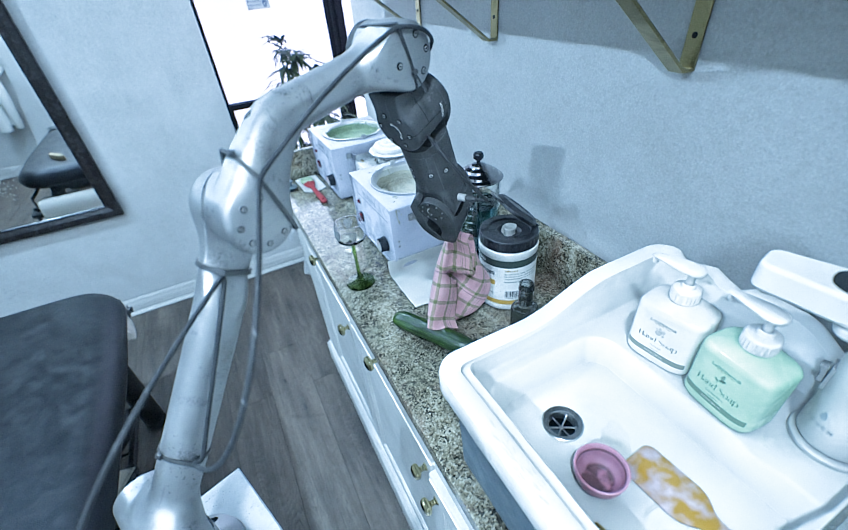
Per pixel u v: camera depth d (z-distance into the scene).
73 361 1.166
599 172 0.814
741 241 0.619
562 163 0.896
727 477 0.436
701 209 0.657
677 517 0.409
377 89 0.419
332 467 1.568
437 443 0.626
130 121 1.943
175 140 2.065
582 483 0.419
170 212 2.222
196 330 0.376
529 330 0.536
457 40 1.086
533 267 0.811
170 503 0.409
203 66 1.965
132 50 1.818
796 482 0.397
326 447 1.635
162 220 2.224
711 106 0.594
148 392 0.300
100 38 1.752
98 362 1.169
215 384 0.396
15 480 0.884
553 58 0.821
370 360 0.902
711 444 0.455
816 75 0.482
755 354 0.406
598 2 0.695
